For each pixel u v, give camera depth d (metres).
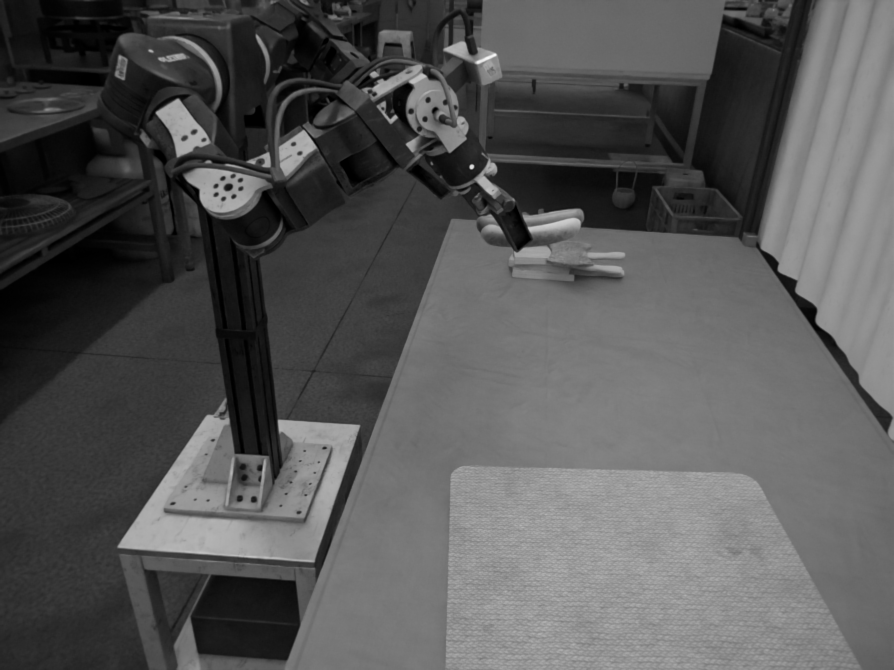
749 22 4.188
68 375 2.427
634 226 3.941
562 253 1.480
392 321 2.851
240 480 1.240
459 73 0.735
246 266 1.053
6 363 2.482
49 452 2.065
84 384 2.381
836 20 1.421
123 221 3.175
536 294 1.440
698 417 1.074
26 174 3.163
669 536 0.847
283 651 1.312
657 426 1.050
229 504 1.194
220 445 1.214
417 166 1.225
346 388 2.410
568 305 1.400
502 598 0.758
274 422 1.249
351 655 0.696
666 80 4.060
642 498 0.905
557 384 1.143
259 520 1.191
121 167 3.095
